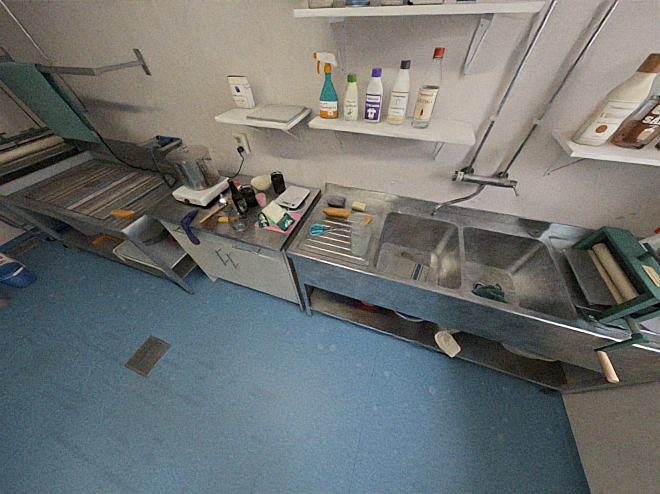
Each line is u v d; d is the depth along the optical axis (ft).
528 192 3.537
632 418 3.288
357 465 3.976
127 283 6.778
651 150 2.400
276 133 4.282
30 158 5.969
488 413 4.445
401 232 4.638
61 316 6.073
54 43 4.469
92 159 6.985
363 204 4.374
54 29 4.235
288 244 3.995
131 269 7.148
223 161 5.335
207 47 3.549
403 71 2.634
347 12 2.150
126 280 6.855
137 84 4.527
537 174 3.308
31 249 7.858
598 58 2.329
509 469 3.904
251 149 4.778
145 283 6.764
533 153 3.132
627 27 2.135
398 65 2.918
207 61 3.712
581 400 4.062
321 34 2.948
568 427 4.162
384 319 5.163
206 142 5.066
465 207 4.053
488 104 2.903
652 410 3.097
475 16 2.398
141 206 5.216
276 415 4.491
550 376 4.307
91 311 6.158
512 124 2.972
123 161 6.566
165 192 5.605
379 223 4.107
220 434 4.306
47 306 6.293
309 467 3.971
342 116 3.365
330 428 4.335
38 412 4.605
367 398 4.656
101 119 5.699
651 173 2.865
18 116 6.910
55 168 6.329
